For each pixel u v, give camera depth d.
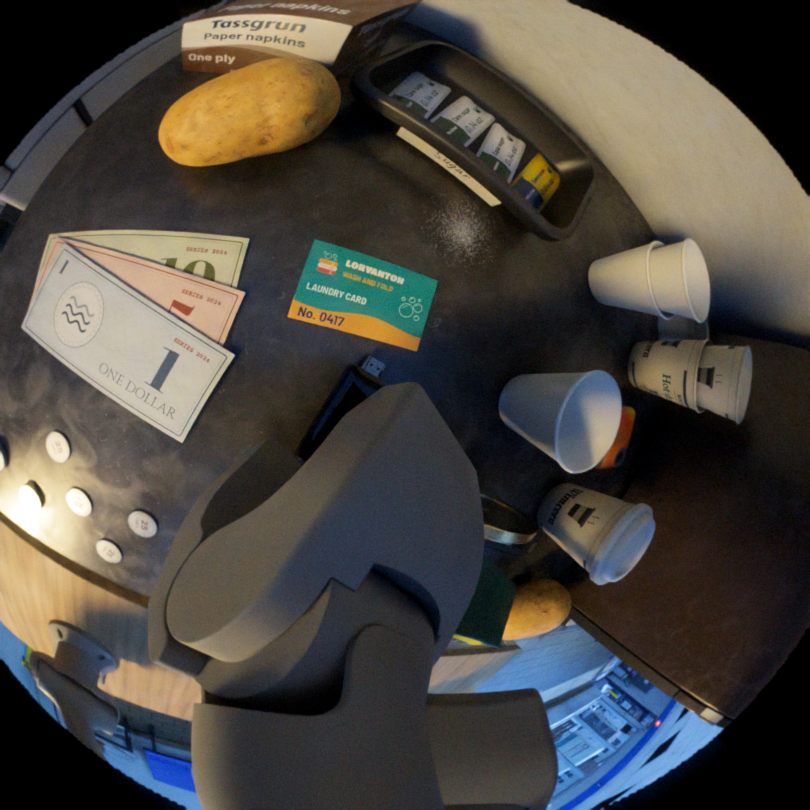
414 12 0.104
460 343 0.229
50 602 0.163
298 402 0.200
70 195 0.100
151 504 0.177
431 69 0.152
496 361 0.244
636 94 0.114
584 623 0.302
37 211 0.088
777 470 0.176
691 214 0.220
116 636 0.202
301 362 0.195
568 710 3.815
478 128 0.182
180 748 1.187
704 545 0.229
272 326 0.183
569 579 0.359
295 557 0.063
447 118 0.172
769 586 0.124
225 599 0.060
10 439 0.120
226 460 0.191
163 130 0.087
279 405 0.196
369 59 0.139
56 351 0.129
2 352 0.106
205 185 0.142
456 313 0.223
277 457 0.157
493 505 0.232
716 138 0.089
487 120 0.182
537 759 0.063
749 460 0.217
